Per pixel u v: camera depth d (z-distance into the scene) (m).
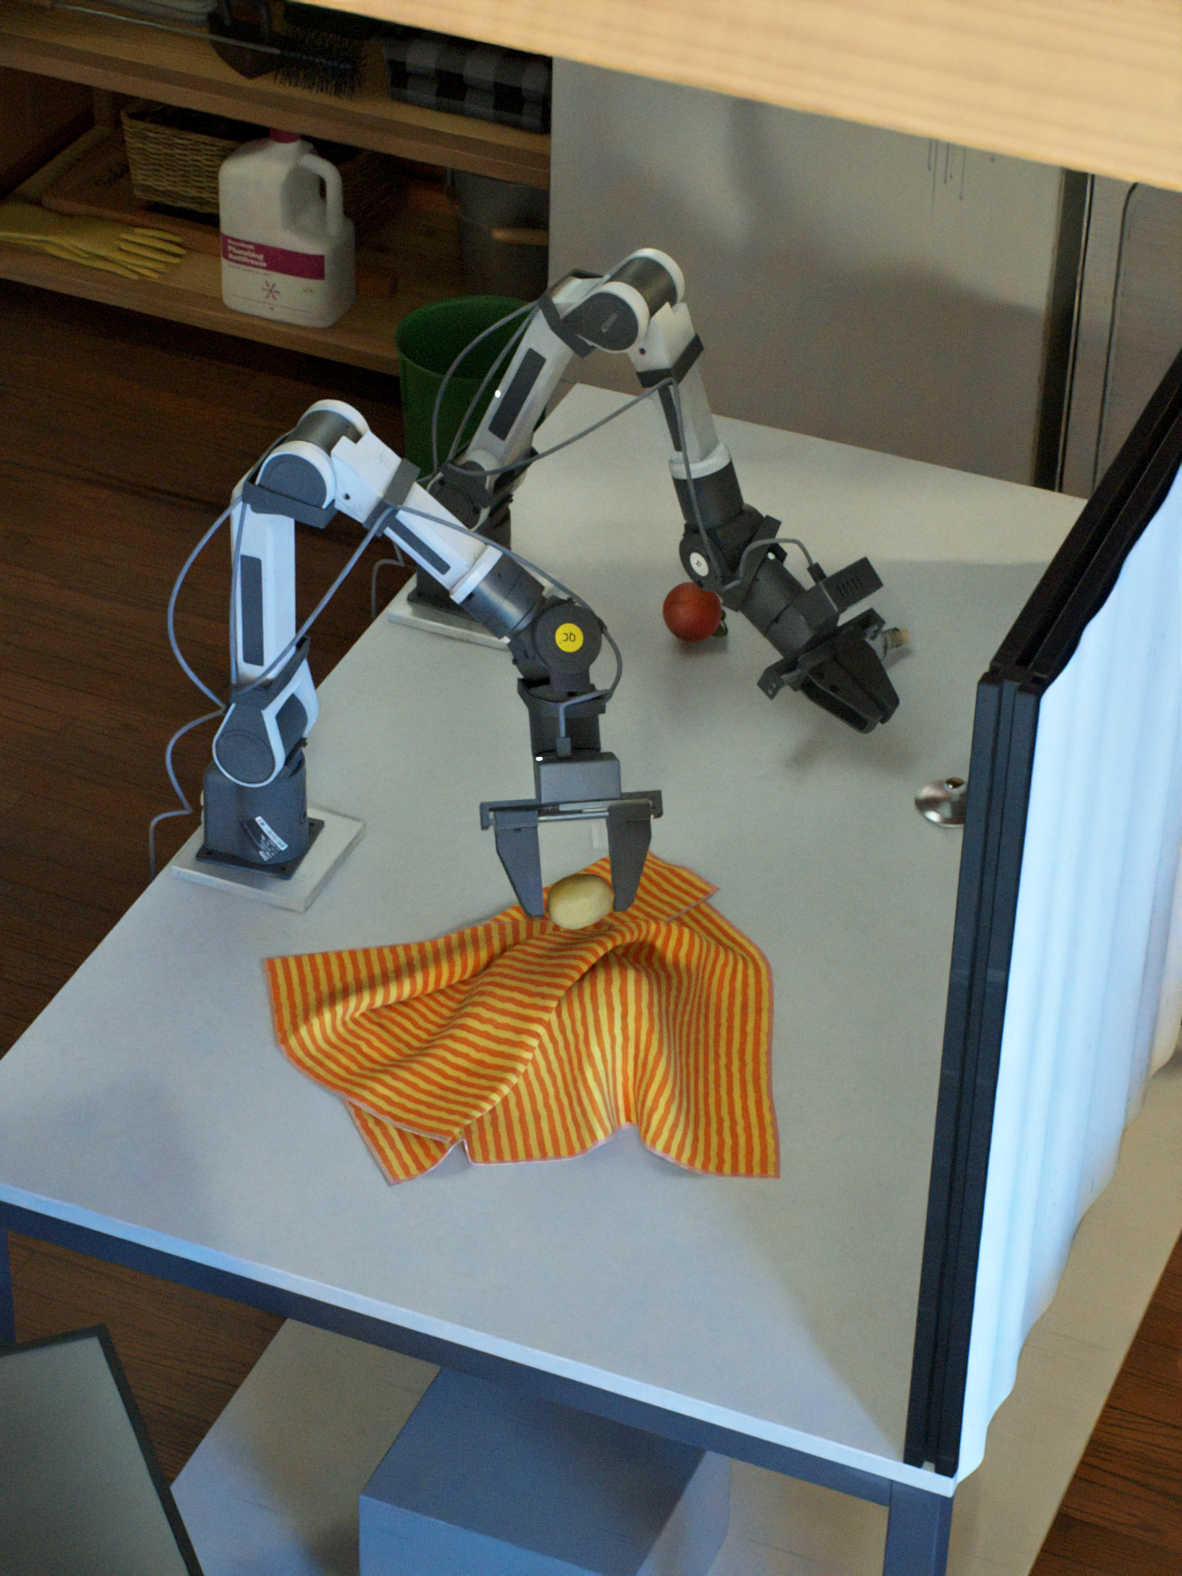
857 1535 3.744
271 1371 3.906
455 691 3.770
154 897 3.500
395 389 5.933
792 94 1.038
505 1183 3.202
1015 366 5.046
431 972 3.386
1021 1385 3.911
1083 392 4.984
